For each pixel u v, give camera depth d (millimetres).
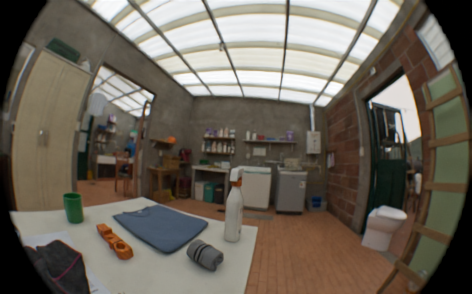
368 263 557
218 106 3697
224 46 1626
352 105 1677
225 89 3333
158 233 341
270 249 1242
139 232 306
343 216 1665
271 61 1932
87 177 2191
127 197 2161
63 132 614
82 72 706
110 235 217
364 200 1234
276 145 3194
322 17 872
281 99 3280
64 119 612
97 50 966
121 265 157
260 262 1015
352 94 1635
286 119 3218
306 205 2649
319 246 1157
